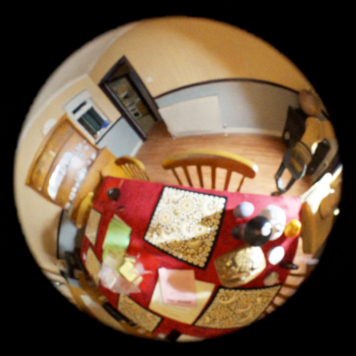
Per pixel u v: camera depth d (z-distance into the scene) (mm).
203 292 197
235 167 374
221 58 490
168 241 368
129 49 415
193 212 397
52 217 660
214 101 1054
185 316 121
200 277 245
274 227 170
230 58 439
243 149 1268
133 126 2122
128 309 157
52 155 658
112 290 260
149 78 984
